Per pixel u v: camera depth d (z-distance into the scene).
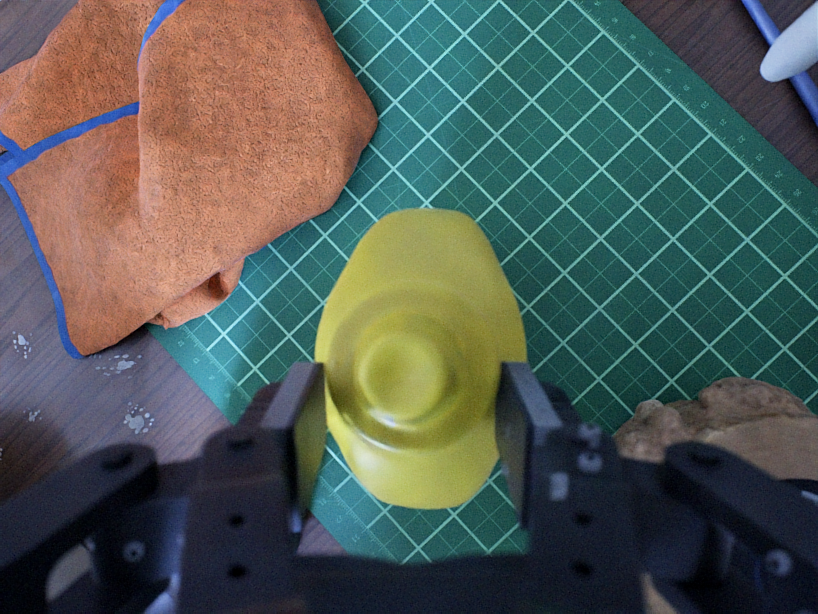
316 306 0.309
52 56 0.299
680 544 0.092
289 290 0.311
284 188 0.288
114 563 0.090
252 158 0.283
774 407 0.210
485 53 0.306
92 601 0.089
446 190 0.305
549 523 0.069
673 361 0.292
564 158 0.301
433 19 0.309
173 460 0.316
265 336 0.311
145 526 0.090
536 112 0.303
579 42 0.302
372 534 0.302
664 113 0.297
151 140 0.276
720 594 0.091
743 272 0.291
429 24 0.309
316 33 0.293
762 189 0.292
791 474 0.195
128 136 0.305
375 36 0.312
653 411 0.222
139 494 0.090
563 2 0.304
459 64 0.307
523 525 0.112
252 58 0.289
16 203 0.326
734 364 0.290
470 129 0.305
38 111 0.309
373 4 0.312
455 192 0.305
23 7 0.333
